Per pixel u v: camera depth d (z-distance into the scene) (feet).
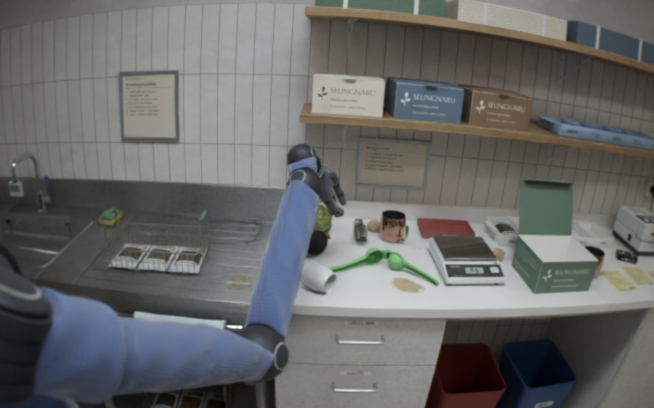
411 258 4.787
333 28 4.926
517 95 4.561
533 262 4.207
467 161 5.563
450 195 5.733
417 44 5.008
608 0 4.704
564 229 4.634
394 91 4.575
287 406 4.418
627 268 4.709
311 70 5.111
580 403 5.238
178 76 5.045
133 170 5.511
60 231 5.343
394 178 5.606
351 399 4.388
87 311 1.472
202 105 5.229
